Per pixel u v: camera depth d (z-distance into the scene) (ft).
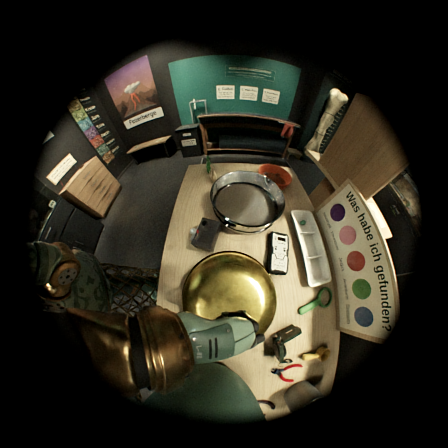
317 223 1.261
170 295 0.928
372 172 0.461
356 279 0.582
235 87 3.371
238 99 4.051
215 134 6.312
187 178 1.738
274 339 0.669
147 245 3.636
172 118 4.933
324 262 0.961
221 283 0.745
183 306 0.721
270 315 0.646
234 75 2.701
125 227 4.037
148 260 3.369
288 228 1.253
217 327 0.224
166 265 1.074
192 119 4.997
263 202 1.449
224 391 0.242
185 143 5.579
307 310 0.762
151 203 4.620
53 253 0.187
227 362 0.603
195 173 1.797
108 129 3.710
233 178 1.518
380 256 0.373
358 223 0.630
